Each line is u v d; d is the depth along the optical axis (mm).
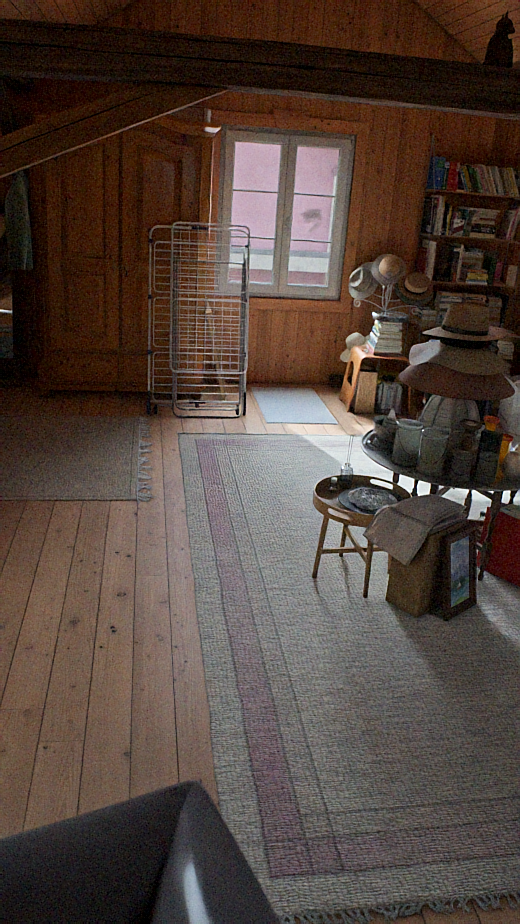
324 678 2604
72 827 1103
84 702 2409
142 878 1090
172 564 3294
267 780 2142
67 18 4417
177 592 3080
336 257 5890
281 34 5203
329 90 2756
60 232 4980
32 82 5030
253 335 6041
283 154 5529
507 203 5913
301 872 1855
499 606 3128
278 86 2726
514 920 1761
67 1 4054
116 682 2517
